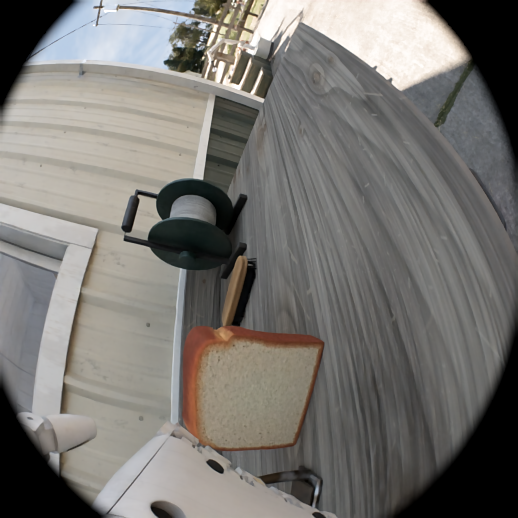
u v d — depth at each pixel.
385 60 1.224
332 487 0.166
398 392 0.143
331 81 0.306
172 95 1.344
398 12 1.028
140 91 1.231
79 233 0.645
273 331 0.360
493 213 0.095
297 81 0.425
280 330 0.341
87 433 0.069
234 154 1.199
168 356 0.603
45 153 0.756
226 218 0.647
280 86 0.515
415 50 0.952
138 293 0.662
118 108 1.073
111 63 1.161
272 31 4.311
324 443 0.200
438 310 0.129
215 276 0.724
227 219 0.650
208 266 0.642
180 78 1.305
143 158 0.956
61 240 0.605
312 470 0.201
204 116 1.318
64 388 0.426
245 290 0.470
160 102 1.246
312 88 0.361
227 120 1.376
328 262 0.266
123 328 0.590
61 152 0.796
